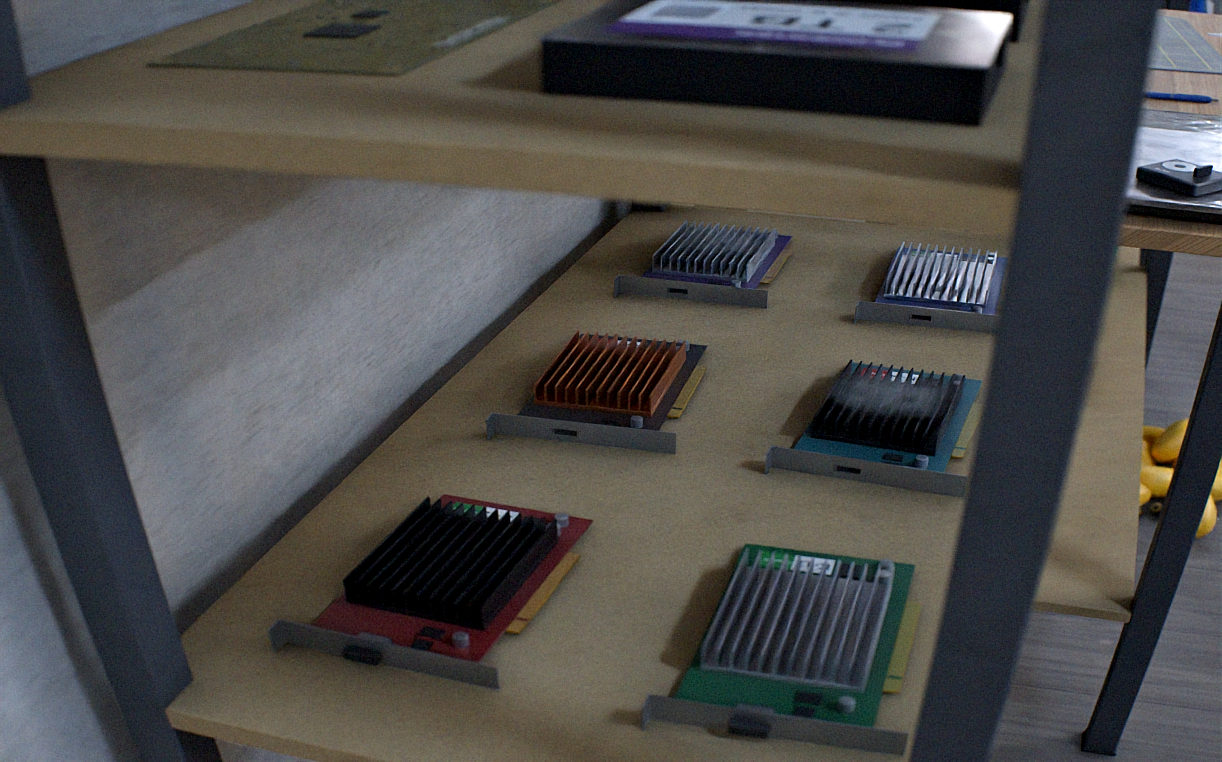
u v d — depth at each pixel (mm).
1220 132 1569
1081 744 1732
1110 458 1903
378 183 905
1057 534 1728
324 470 914
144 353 700
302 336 852
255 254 782
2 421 605
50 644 664
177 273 714
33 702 657
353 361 923
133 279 679
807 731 650
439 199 998
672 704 663
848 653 705
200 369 752
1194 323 2956
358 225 891
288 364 843
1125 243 1276
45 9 572
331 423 911
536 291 1224
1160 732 1745
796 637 719
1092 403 2056
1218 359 1347
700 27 486
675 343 1028
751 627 727
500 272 1136
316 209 837
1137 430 1976
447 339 1062
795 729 651
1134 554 1681
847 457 875
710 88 467
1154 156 1385
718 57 460
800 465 890
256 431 822
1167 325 2946
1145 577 1531
